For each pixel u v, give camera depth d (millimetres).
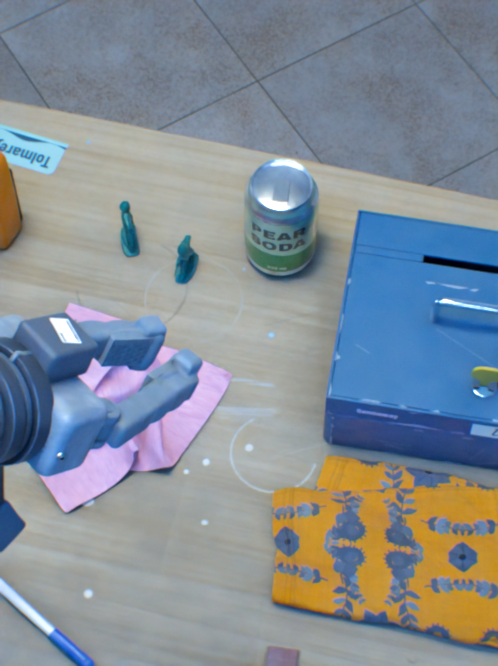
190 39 2825
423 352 1385
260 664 1351
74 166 1590
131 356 984
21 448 872
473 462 1426
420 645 1358
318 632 1364
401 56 2805
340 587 1367
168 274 1531
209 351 1492
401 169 2693
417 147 2714
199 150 1598
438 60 2801
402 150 2711
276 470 1435
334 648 1357
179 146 1600
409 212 1562
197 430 1451
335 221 1558
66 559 1396
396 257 1430
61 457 878
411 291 1414
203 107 2755
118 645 1359
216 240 1548
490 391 1364
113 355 974
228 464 1438
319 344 1494
